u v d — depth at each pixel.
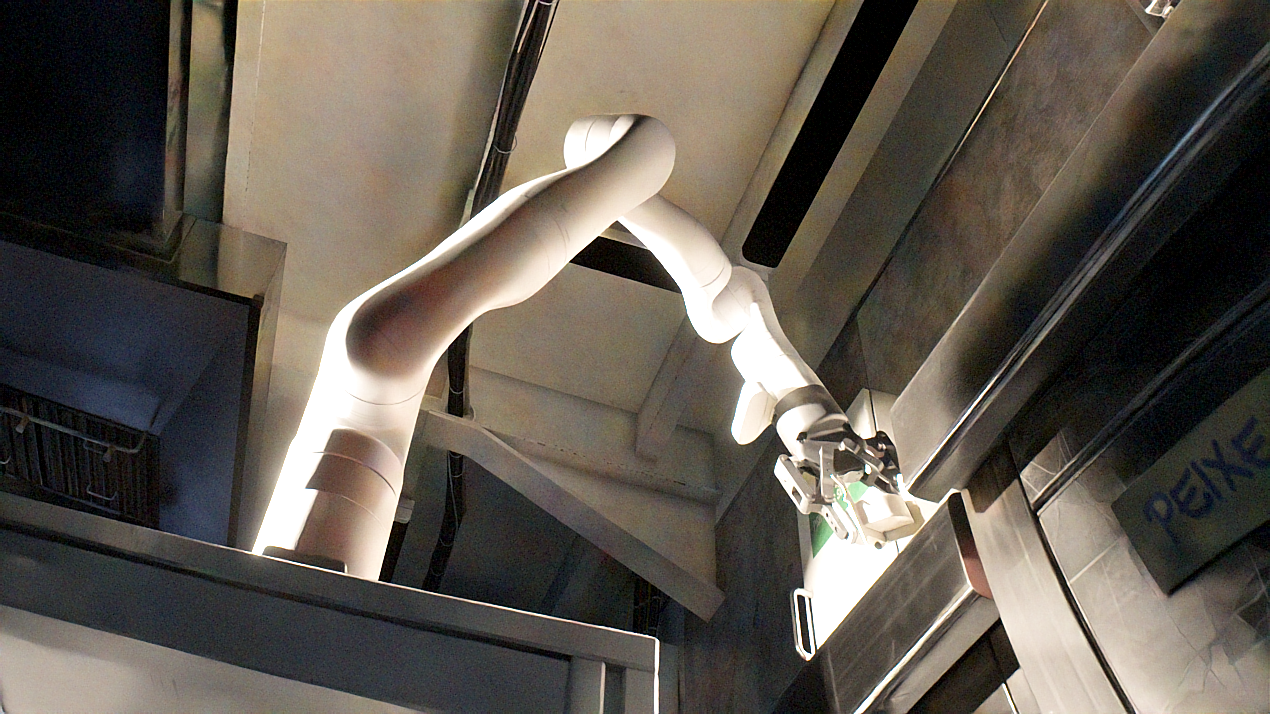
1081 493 0.348
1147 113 0.323
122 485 3.122
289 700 0.464
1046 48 1.590
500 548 3.331
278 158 2.612
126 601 0.481
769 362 1.168
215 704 0.578
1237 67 0.292
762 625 2.085
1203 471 0.306
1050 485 0.363
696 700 2.353
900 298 1.880
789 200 2.061
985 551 0.390
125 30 2.027
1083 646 0.339
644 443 2.669
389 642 0.465
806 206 2.061
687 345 2.479
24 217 2.357
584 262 2.277
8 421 3.061
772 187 2.096
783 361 1.162
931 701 0.493
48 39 2.087
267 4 2.358
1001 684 0.450
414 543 3.429
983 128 1.733
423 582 3.257
